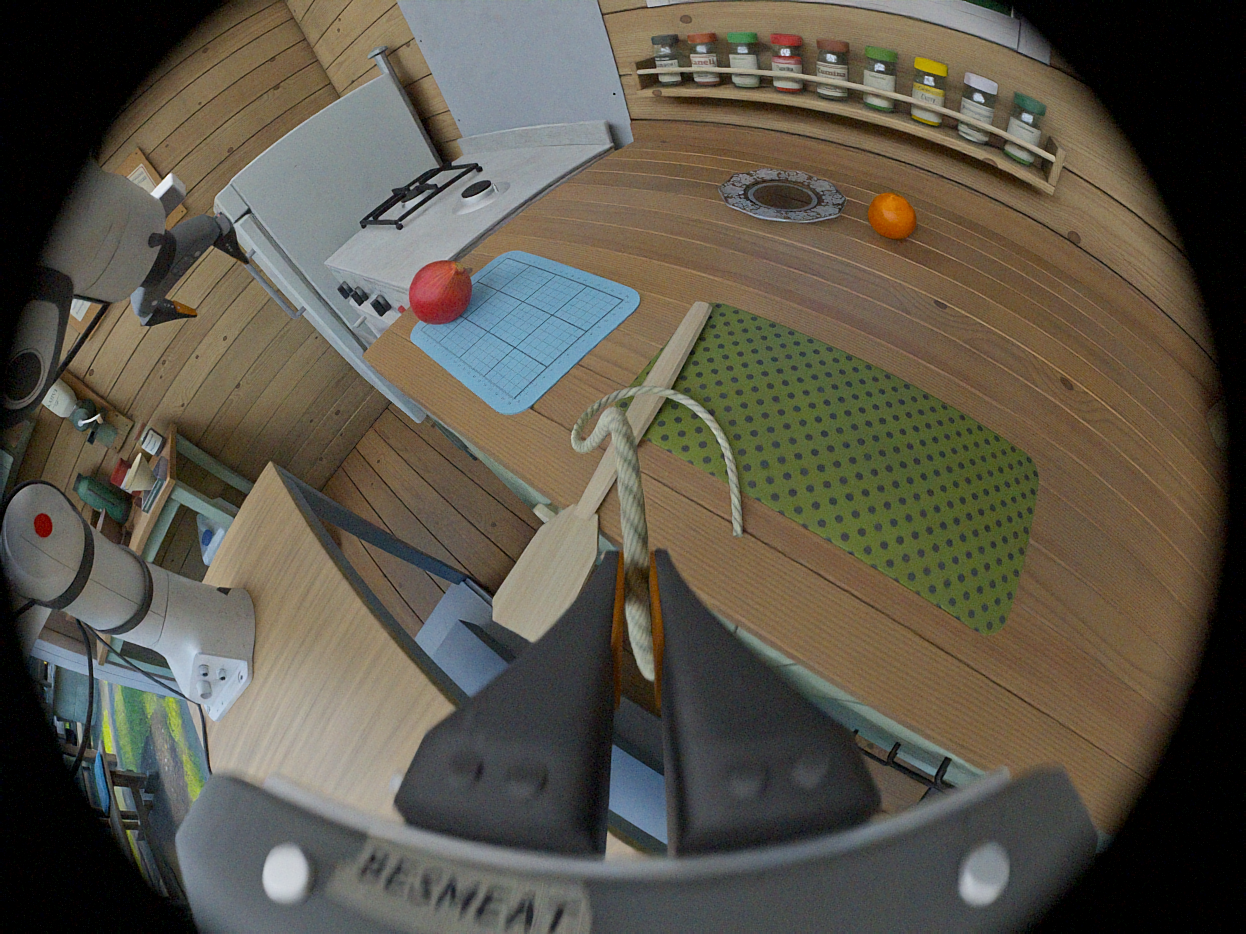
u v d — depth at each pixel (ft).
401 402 3.914
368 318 2.631
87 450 2.018
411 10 1.442
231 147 2.096
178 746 3.838
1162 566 0.416
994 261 1.004
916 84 0.763
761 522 0.834
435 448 5.092
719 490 0.888
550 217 1.640
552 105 1.997
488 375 1.211
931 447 0.796
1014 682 0.520
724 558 0.820
